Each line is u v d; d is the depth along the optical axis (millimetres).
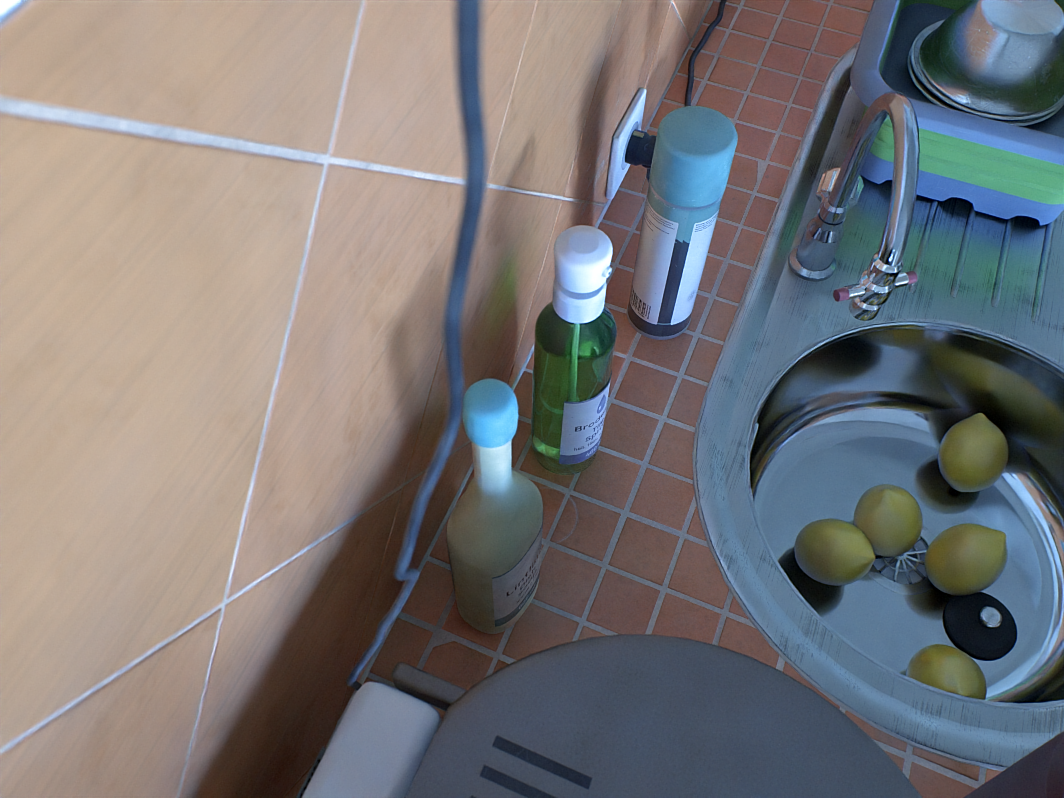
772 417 955
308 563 528
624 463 825
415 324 559
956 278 949
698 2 1106
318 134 376
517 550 620
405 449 625
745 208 997
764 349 901
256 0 309
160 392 333
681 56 1123
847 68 1123
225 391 375
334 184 402
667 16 962
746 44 1148
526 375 875
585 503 803
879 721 706
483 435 507
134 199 285
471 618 719
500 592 658
